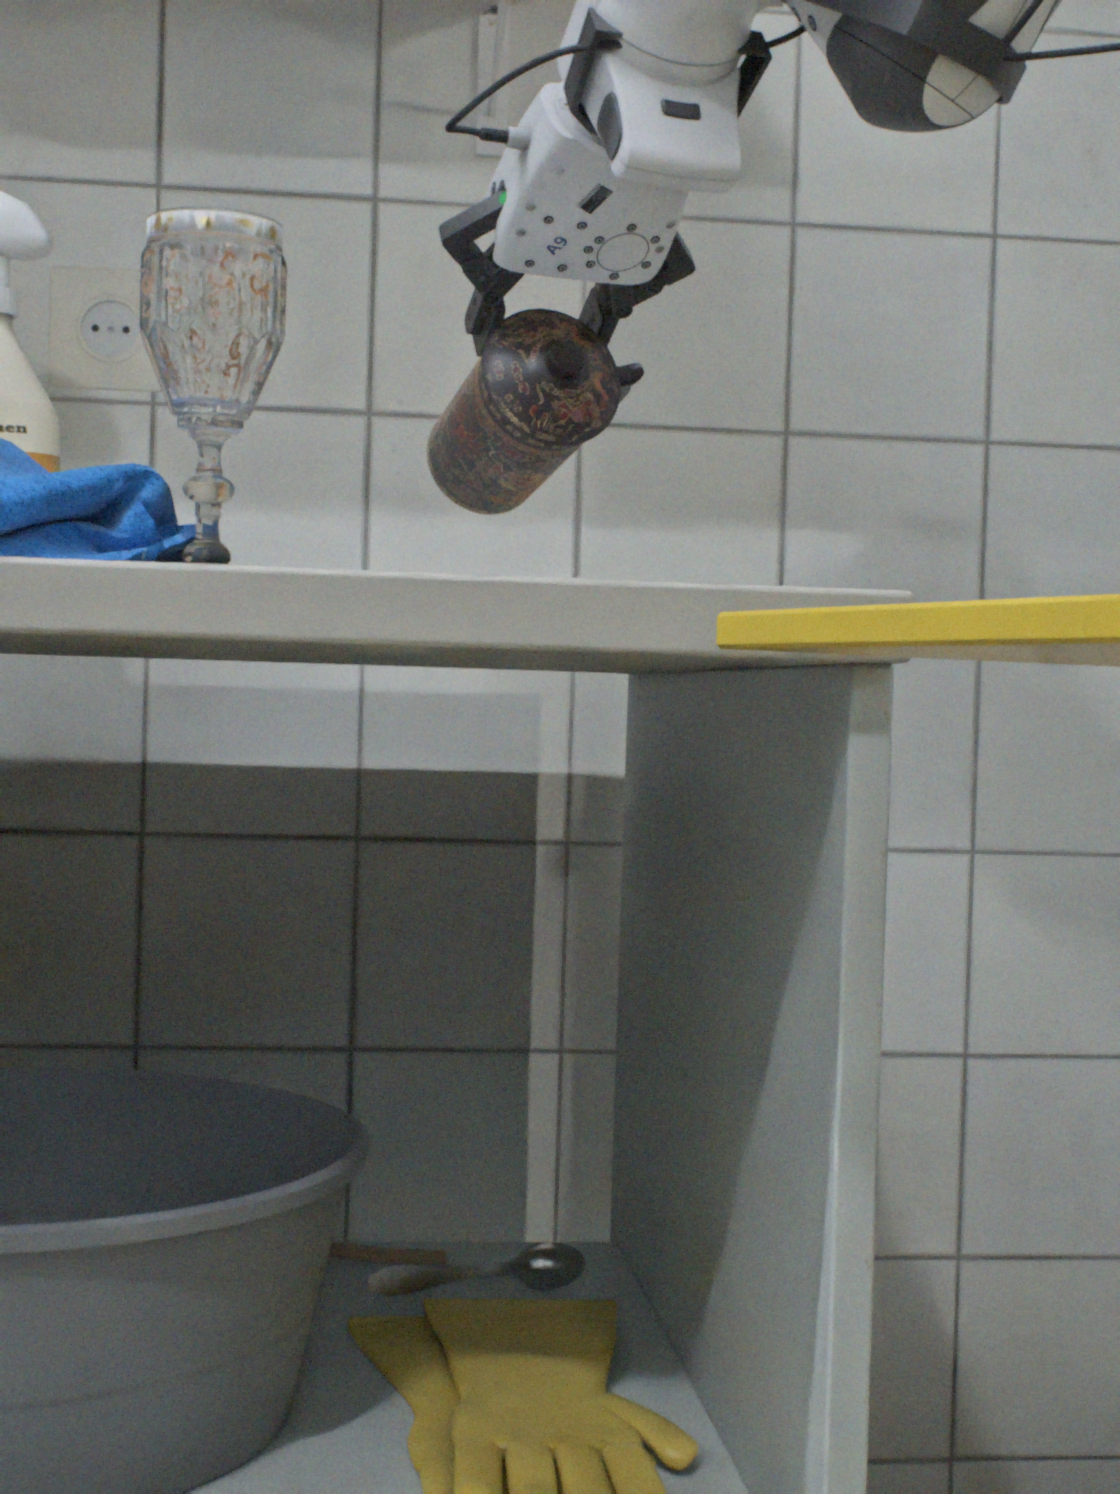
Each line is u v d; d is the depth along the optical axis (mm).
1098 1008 1471
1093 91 1452
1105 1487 1482
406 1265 1208
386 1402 1025
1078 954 1469
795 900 870
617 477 1420
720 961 1028
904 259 1439
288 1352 951
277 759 1397
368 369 1397
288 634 737
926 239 1441
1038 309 1452
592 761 1423
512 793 1417
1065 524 1459
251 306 870
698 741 1106
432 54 1396
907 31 921
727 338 1426
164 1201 1140
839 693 805
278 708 1396
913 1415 1463
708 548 1429
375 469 1400
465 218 1092
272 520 1392
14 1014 1381
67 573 727
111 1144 1153
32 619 726
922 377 1443
